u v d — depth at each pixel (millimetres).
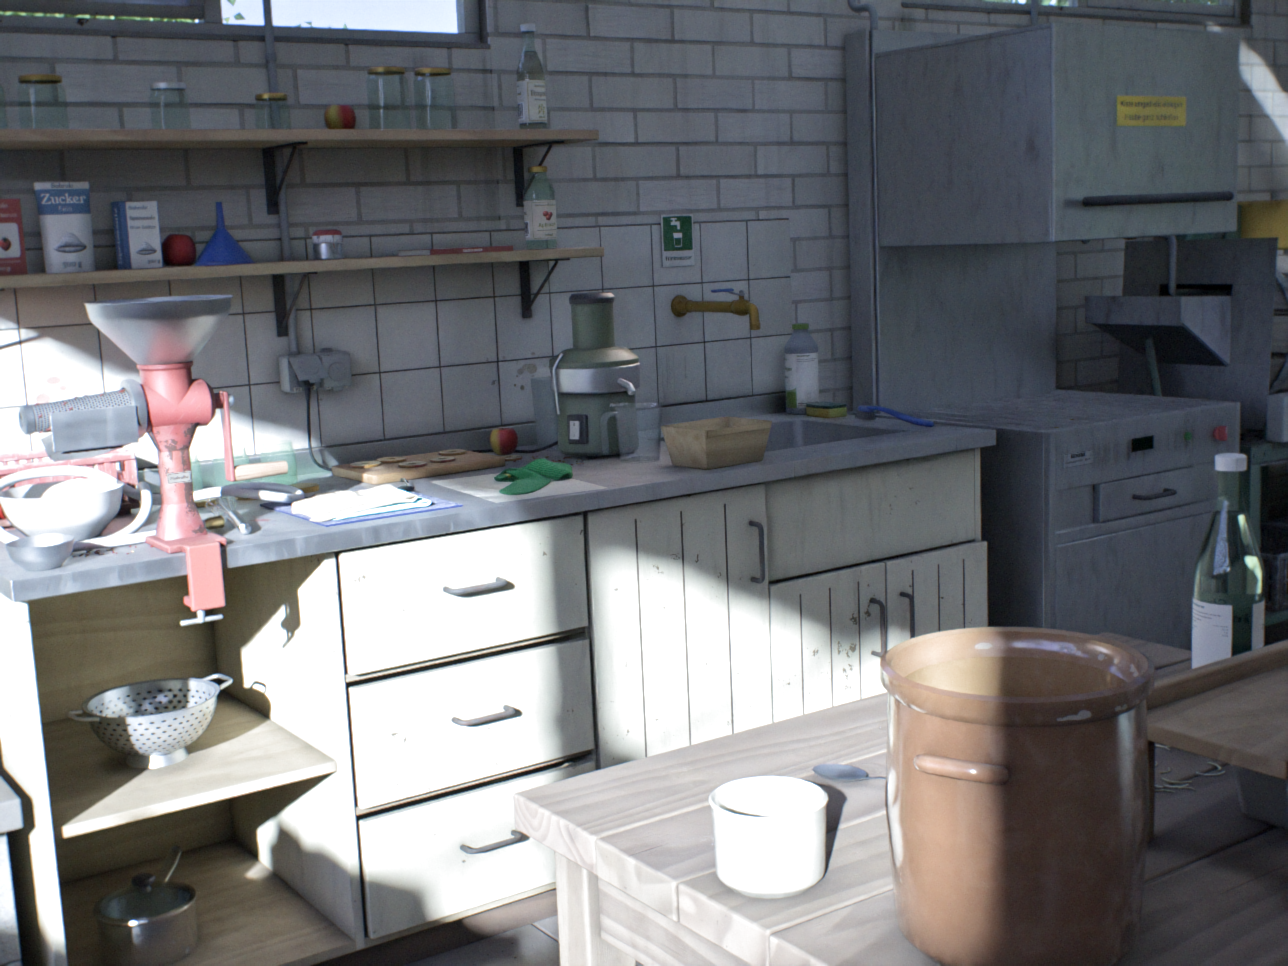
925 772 1114
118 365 3144
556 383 3393
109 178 3105
